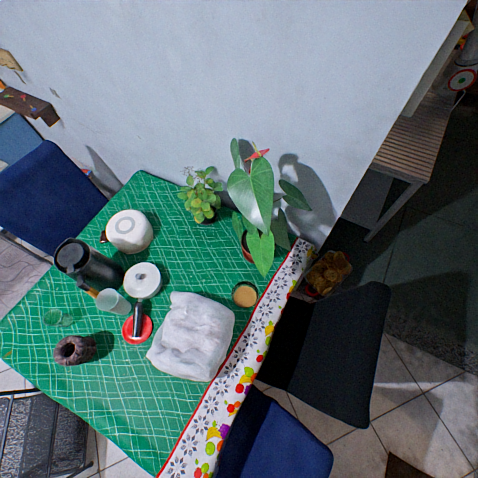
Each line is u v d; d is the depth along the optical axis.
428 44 0.469
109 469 1.453
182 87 0.819
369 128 0.641
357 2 0.468
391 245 2.012
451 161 2.365
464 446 1.452
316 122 0.696
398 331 1.727
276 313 1.040
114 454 1.481
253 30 0.585
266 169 0.690
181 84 0.811
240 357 0.974
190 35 0.666
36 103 1.318
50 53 1.000
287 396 1.580
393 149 1.445
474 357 1.645
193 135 0.987
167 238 1.214
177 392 0.928
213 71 0.719
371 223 1.842
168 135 1.063
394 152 1.442
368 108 0.603
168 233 1.226
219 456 0.854
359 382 0.756
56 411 1.275
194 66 0.735
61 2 0.782
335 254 1.889
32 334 1.036
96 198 1.530
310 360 1.084
